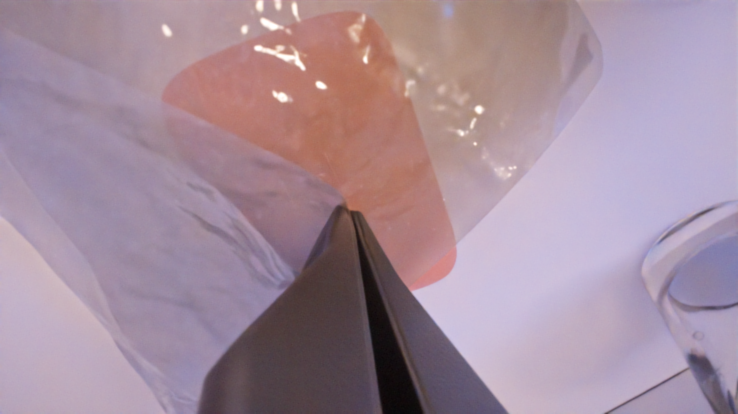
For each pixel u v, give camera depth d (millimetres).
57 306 197
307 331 68
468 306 207
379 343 85
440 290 201
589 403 257
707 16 138
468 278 197
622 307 212
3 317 199
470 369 83
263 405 52
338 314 76
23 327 203
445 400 71
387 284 95
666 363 239
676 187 174
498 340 221
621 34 140
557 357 231
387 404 75
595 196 175
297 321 69
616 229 185
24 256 180
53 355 215
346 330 73
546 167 166
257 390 54
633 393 254
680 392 240
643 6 135
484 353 227
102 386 230
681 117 157
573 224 182
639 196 176
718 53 144
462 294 202
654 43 142
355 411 59
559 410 259
